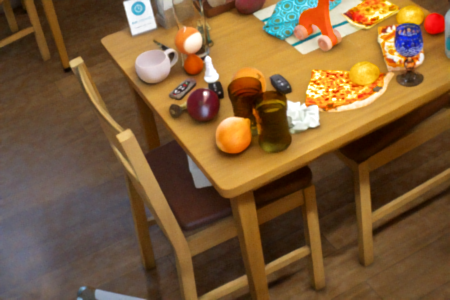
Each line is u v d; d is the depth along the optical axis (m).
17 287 2.579
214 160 1.842
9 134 3.291
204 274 2.498
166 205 1.967
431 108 2.275
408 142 2.253
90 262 2.623
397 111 1.883
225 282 2.455
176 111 1.983
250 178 1.771
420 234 2.466
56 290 2.542
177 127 1.966
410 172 2.703
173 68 2.180
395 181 2.682
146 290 2.482
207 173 1.813
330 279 2.389
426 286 2.294
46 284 2.571
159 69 2.097
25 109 3.421
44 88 3.529
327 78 2.012
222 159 1.840
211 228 2.087
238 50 2.197
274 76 2.046
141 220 2.452
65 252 2.679
